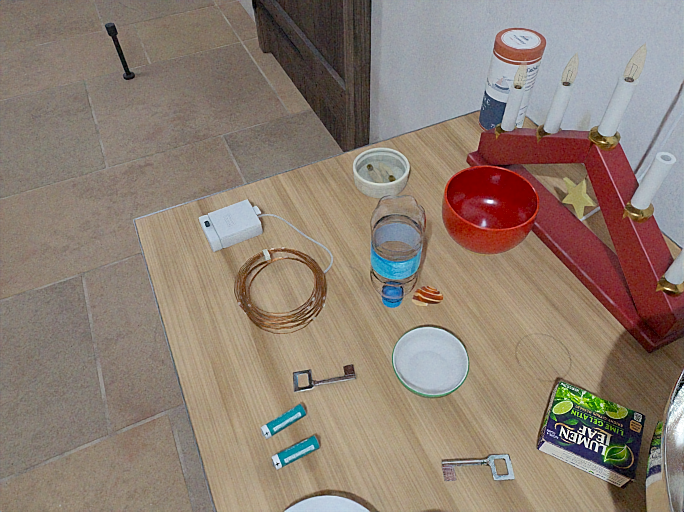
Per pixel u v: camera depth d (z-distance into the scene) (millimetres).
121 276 1643
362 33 1476
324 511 489
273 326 636
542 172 802
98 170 1979
